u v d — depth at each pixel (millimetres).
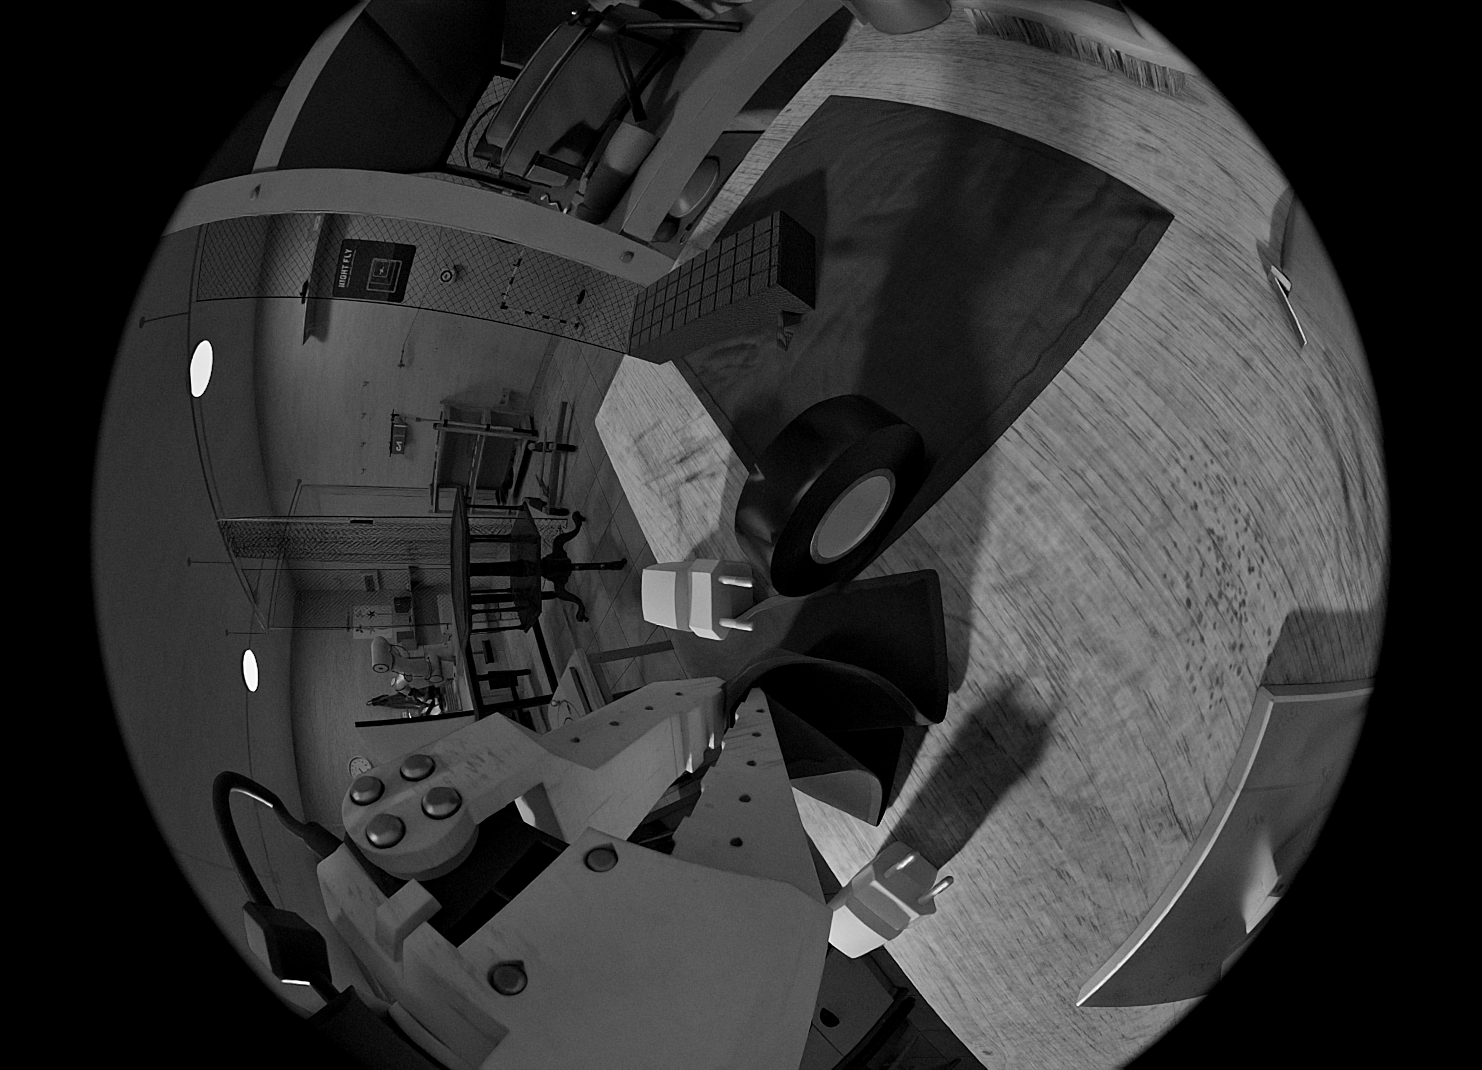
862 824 156
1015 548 120
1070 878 81
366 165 202
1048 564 111
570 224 234
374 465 2417
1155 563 82
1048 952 72
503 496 3219
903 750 147
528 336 2535
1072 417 103
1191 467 71
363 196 115
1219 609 61
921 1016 595
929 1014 579
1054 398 107
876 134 141
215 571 871
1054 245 95
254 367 1111
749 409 210
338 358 1652
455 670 2317
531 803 54
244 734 862
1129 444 88
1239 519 56
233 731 736
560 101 248
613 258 276
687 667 228
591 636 2090
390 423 2292
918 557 147
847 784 146
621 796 66
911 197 135
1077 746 96
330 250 1095
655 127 247
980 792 120
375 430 2235
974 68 86
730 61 173
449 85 254
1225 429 58
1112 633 92
